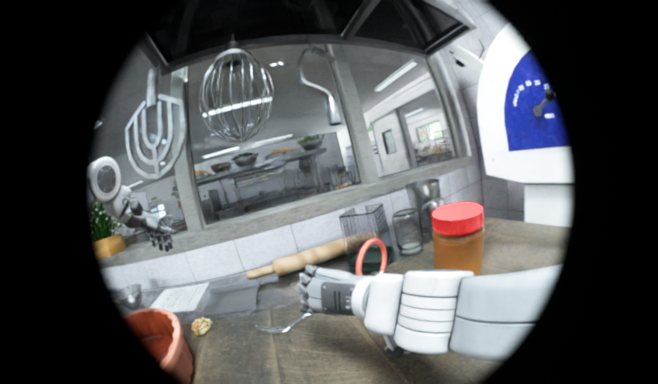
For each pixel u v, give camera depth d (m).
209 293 0.424
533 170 0.316
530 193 0.352
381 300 0.130
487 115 0.427
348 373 0.164
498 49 0.287
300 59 0.522
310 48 0.531
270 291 0.420
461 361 0.122
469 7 0.544
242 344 0.232
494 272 0.244
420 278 0.108
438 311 0.090
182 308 0.335
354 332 0.242
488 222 0.436
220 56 0.353
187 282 0.493
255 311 0.339
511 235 0.318
